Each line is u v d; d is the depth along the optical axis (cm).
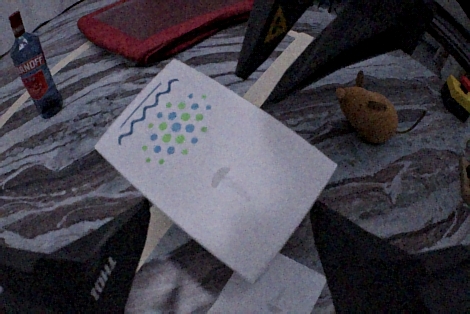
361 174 25.7
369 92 23.9
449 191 25.4
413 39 8.2
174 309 18.0
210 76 32.1
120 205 22.3
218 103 12.1
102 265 8.1
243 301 15.9
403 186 25.3
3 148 24.6
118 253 9.3
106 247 8.4
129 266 10.1
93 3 48.4
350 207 23.6
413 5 5.5
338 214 10.4
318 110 30.3
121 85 30.7
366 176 25.7
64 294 5.8
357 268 7.9
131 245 10.4
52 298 5.2
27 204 21.2
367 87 34.4
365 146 27.9
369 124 24.6
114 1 47.9
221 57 34.6
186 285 19.2
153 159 11.7
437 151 29.1
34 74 21.4
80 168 24.0
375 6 6.8
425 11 5.4
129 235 10.2
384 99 24.5
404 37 8.8
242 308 15.6
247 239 10.4
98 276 7.8
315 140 27.7
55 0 42.8
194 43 35.4
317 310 18.4
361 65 37.7
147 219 12.3
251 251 10.2
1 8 29.7
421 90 37.2
